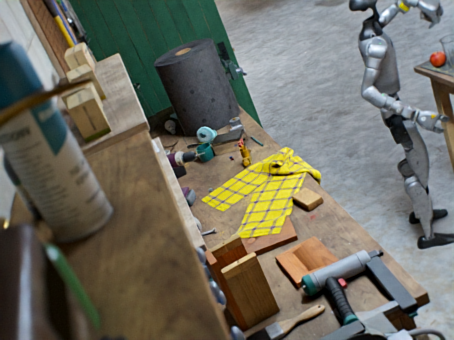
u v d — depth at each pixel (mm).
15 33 1454
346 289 1631
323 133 4678
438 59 2738
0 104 551
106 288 514
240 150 2523
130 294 492
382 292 1570
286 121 5154
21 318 246
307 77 5911
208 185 2506
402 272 1607
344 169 4070
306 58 6435
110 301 494
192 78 2889
